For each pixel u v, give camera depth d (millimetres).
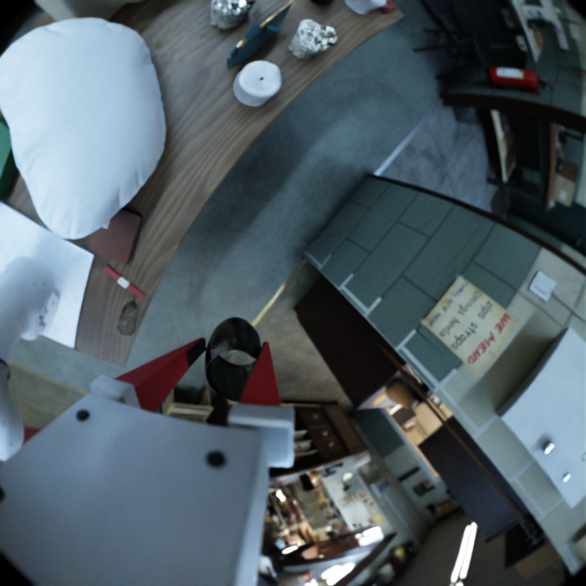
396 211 1071
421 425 6531
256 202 1168
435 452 735
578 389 225
